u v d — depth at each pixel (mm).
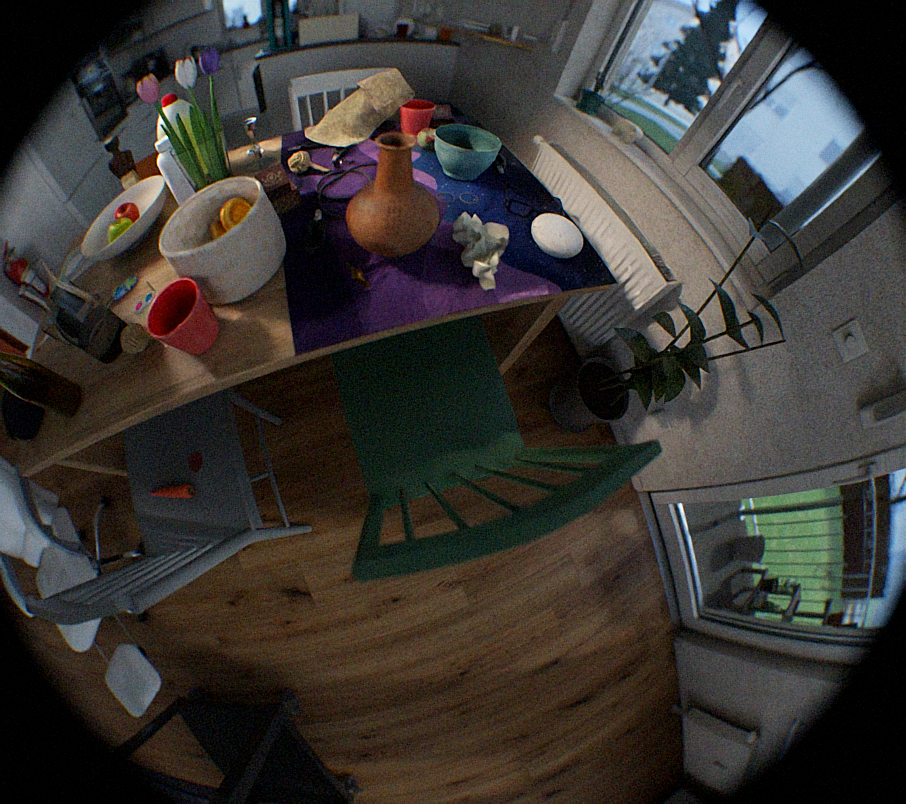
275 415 1069
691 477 895
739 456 676
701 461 840
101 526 697
